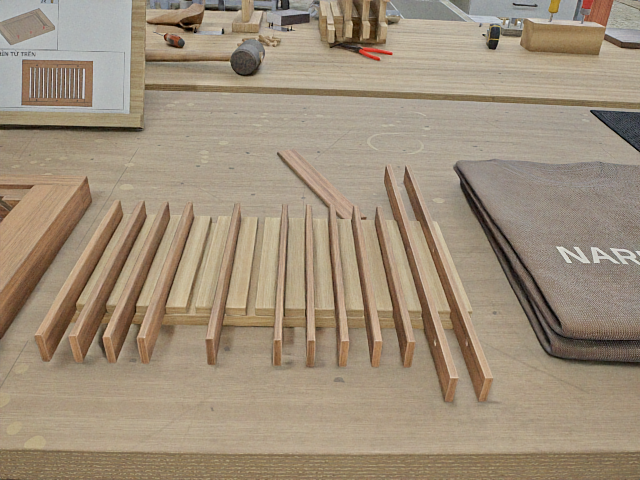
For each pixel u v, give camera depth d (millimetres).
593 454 373
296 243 539
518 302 509
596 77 1210
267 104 947
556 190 628
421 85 1085
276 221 573
